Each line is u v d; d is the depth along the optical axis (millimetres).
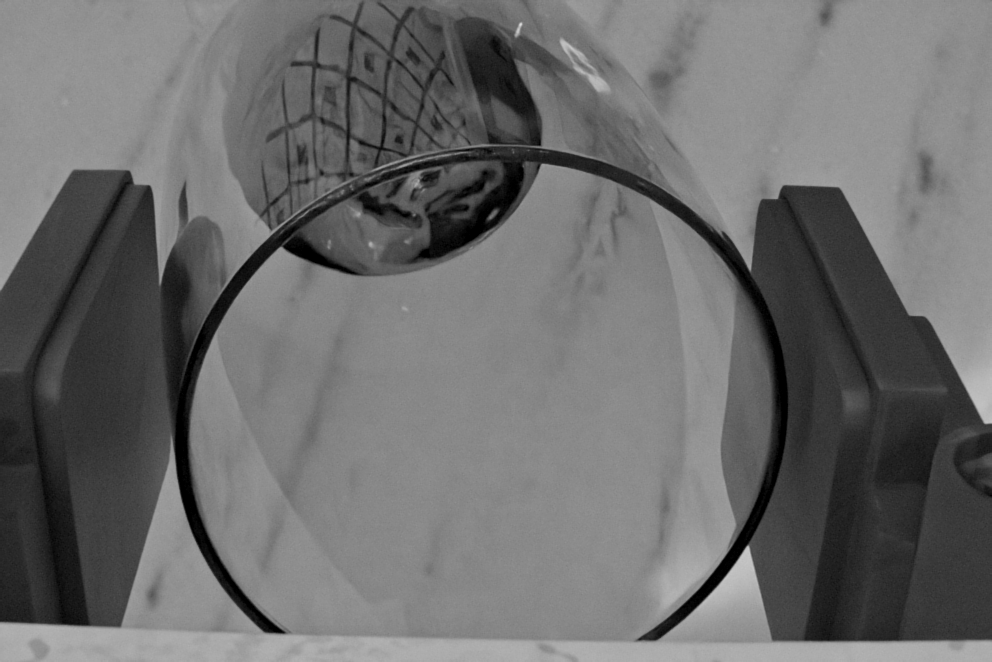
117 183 133
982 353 461
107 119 482
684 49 504
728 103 496
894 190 485
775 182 484
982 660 73
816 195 136
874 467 108
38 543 108
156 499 144
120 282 126
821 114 496
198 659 71
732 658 73
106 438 122
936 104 501
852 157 489
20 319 111
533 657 73
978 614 87
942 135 495
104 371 121
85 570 115
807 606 117
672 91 497
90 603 116
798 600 120
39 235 124
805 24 512
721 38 507
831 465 111
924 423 107
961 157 492
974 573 91
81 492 113
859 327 114
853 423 108
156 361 143
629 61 501
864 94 501
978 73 507
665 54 503
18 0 502
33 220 465
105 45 495
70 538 112
